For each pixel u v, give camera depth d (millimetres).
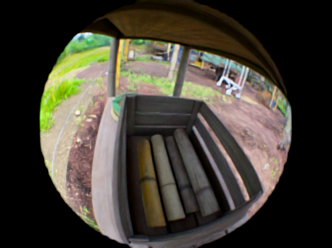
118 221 98
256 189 170
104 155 398
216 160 353
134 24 191
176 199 258
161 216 216
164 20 147
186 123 505
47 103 835
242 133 1119
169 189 280
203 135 438
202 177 282
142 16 122
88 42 14994
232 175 272
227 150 308
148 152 374
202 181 271
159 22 168
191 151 354
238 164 257
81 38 26202
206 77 3236
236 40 90
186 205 255
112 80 698
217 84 2661
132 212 241
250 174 208
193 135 514
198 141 472
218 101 1738
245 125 1297
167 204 250
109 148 430
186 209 248
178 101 432
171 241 83
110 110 635
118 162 178
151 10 60
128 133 466
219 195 306
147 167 326
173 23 163
